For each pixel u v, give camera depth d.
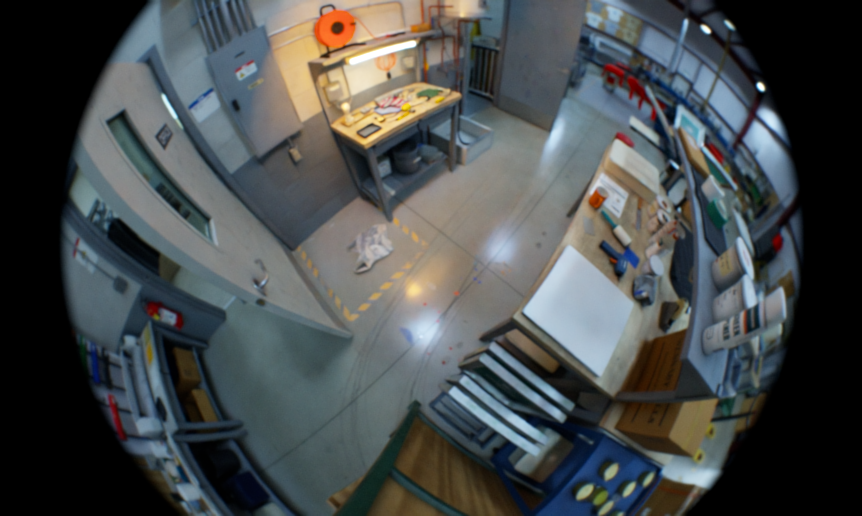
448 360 1.430
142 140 0.217
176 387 0.748
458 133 2.395
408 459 0.535
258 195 1.323
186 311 1.098
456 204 2.111
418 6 1.143
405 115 1.381
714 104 2.613
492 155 2.478
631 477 0.294
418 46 1.408
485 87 3.136
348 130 1.334
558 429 0.980
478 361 0.845
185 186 0.478
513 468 0.873
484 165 2.387
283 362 1.393
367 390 1.324
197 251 0.399
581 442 0.889
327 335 1.526
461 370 1.390
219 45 0.478
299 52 0.897
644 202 0.969
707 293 0.247
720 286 0.231
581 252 0.827
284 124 1.098
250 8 0.429
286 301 0.859
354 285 1.733
